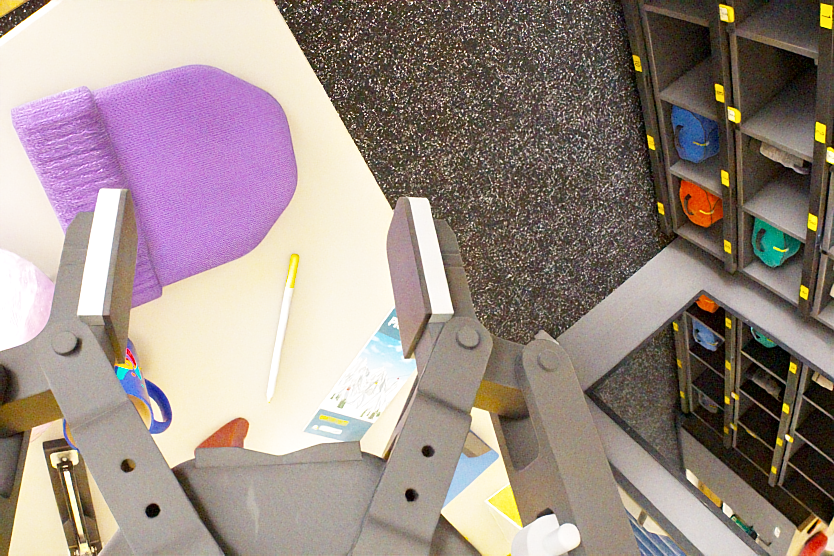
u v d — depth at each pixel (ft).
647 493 5.573
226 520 0.339
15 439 0.388
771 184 5.622
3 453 0.380
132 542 0.302
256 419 2.429
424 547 0.331
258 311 2.176
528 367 0.443
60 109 1.455
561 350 0.458
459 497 3.506
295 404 2.492
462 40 4.782
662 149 6.401
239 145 1.772
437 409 0.390
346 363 2.516
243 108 1.723
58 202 1.573
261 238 1.971
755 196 5.611
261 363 2.300
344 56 4.382
